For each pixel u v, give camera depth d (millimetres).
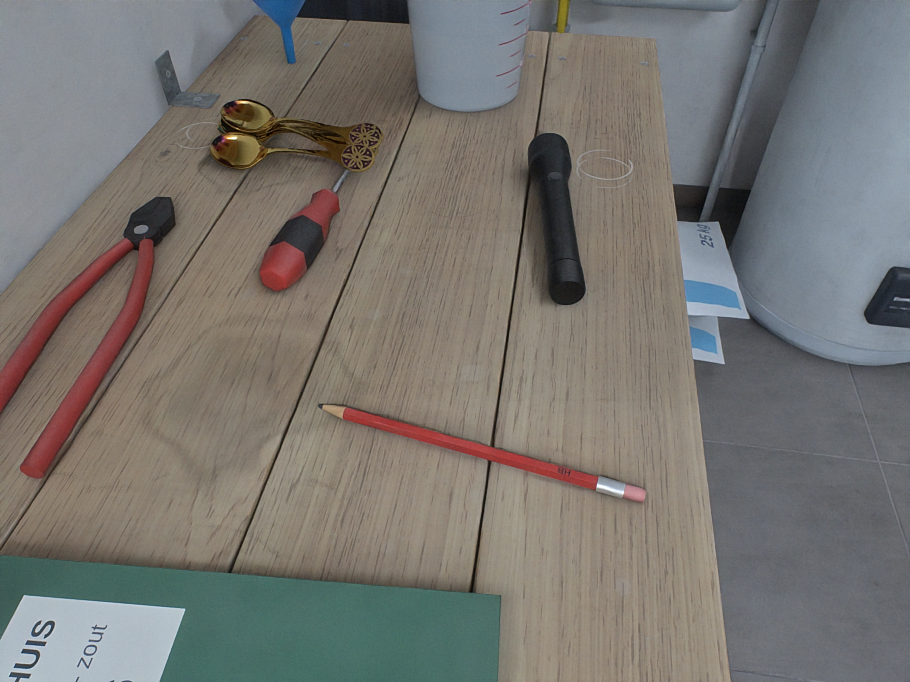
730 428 1446
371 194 516
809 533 1277
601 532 323
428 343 408
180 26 635
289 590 292
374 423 360
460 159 550
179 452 355
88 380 376
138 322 422
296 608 287
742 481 1356
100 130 539
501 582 306
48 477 348
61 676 269
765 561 1240
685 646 286
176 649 276
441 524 326
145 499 336
